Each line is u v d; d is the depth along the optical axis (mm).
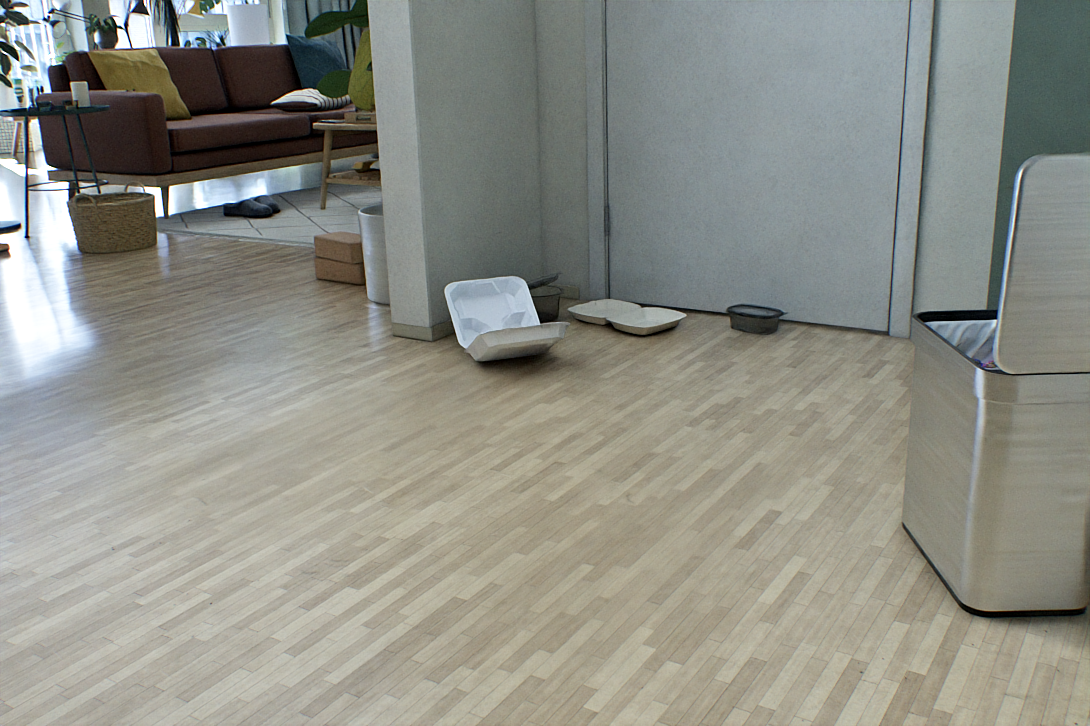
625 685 1329
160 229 4783
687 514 1795
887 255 2746
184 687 1356
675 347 2747
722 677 1339
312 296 3434
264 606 1545
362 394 2462
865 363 2565
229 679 1370
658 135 2999
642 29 2940
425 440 2166
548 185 3234
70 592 1604
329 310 3246
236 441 2195
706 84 2883
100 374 2680
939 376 1534
